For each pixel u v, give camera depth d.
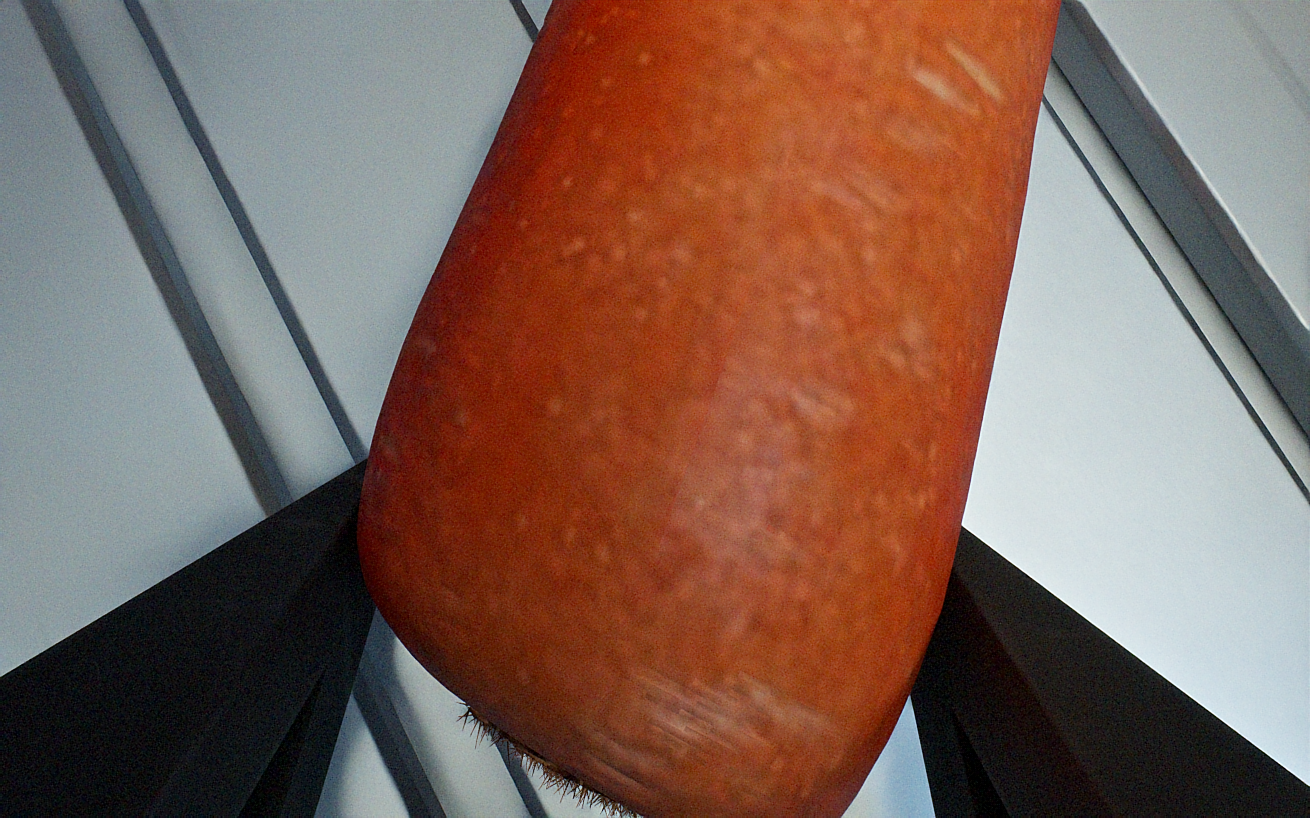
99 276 0.140
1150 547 0.139
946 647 0.112
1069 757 0.088
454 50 0.149
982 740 0.103
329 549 0.106
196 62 0.147
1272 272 0.148
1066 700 0.093
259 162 0.144
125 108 0.157
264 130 0.145
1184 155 0.152
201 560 0.101
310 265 0.141
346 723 0.129
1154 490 0.141
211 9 0.149
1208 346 0.146
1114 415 0.143
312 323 0.140
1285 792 0.085
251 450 0.137
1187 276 0.160
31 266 0.139
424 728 0.140
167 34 0.148
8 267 0.139
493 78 0.149
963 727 0.108
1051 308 0.145
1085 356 0.144
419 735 0.140
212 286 0.152
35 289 0.139
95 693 0.084
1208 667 0.136
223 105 0.146
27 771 0.076
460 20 0.150
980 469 0.140
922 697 0.118
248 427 0.141
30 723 0.080
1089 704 0.093
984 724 0.103
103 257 0.140
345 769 0.128
